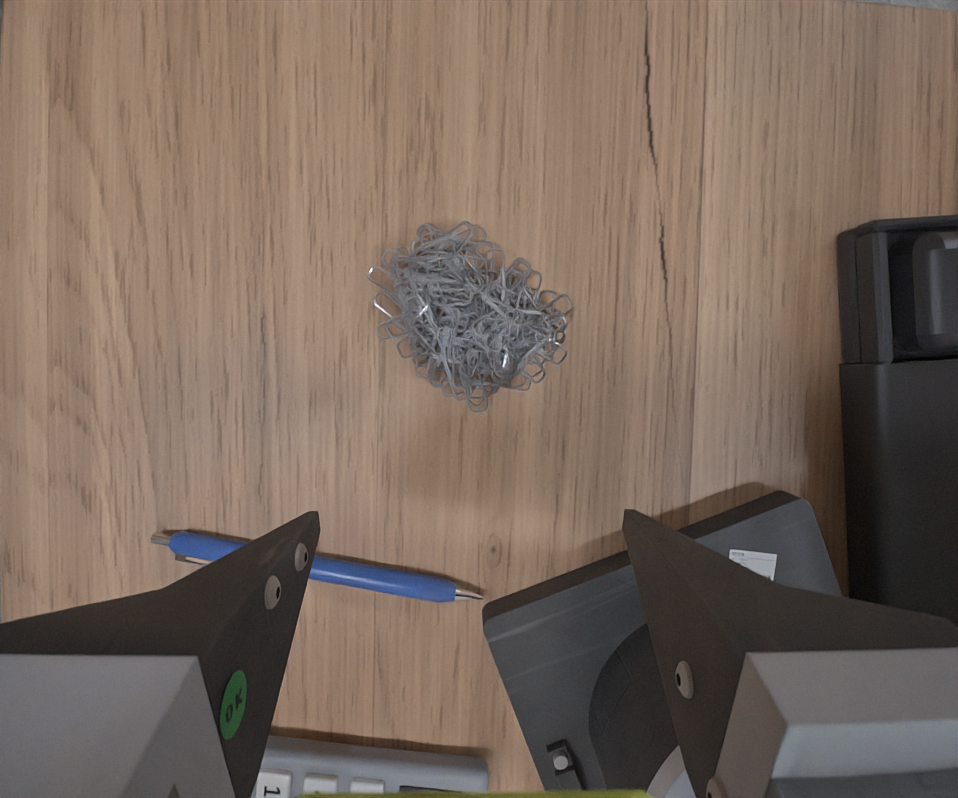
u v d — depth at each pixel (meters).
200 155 0.225
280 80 0.224
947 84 0.228
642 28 0.225
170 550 0.232
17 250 0.226
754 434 0.233
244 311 0.228
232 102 0.224
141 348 0.228
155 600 0.094
